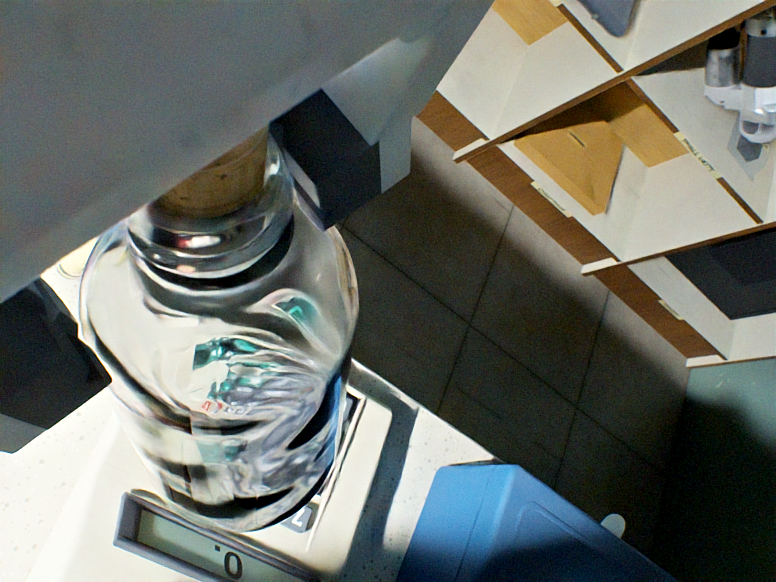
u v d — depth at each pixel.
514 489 0.481
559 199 1.891
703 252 2.003
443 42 0.079
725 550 1.898
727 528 1.927
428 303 1.773
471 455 0.572
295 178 0.097
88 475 0.395
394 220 1.762
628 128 2.041
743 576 1.826
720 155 1.629
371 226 1.721
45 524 0.400
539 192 1.922
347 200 0.099
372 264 1.703
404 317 1.726
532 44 1.923
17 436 0.091
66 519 0.383
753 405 2.069
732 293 2.099
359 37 0.054
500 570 0.463
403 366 1.699
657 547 2.050
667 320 2.177
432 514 0.519
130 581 0.366
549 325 1.991
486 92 1.813
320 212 0.100
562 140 1.886
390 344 1.690
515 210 1.999
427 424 0.554
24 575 0.390
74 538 0.358
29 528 0.396
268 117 0.056
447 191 1.874
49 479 0.405
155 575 0.373
